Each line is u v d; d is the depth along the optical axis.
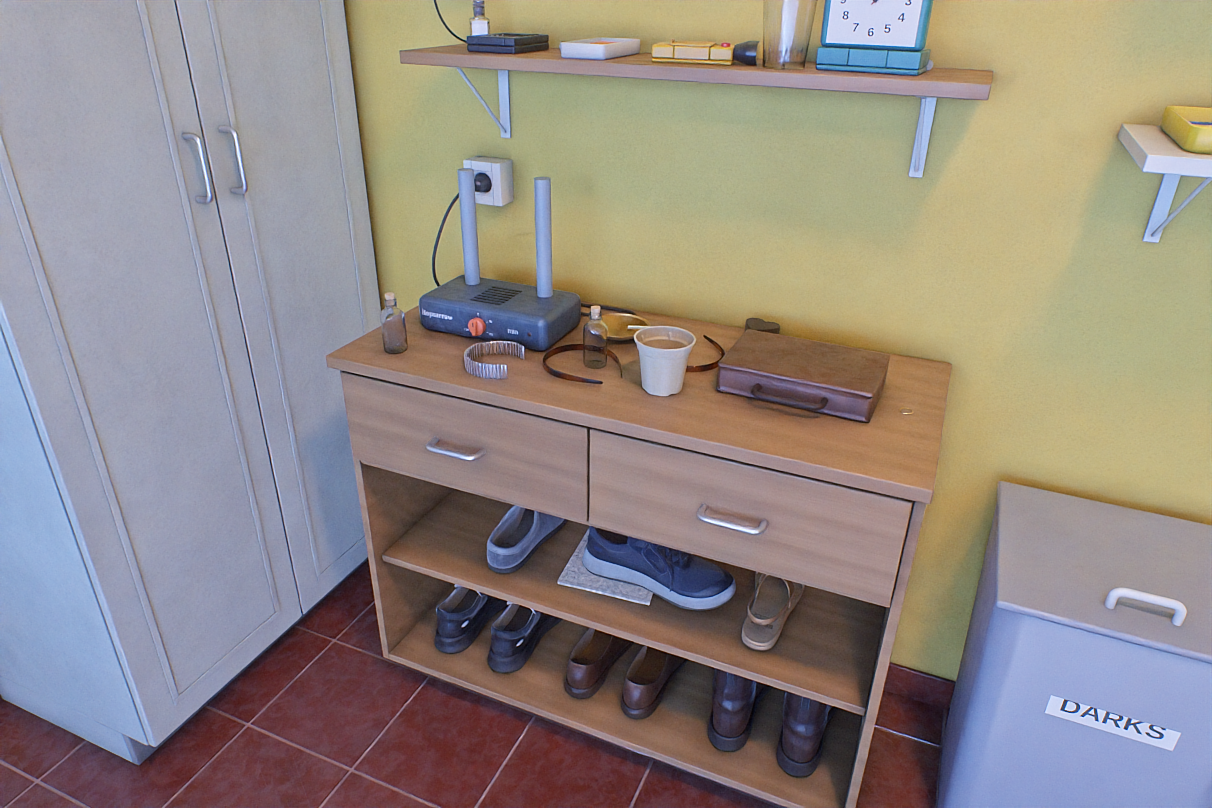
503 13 1.444
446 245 1.704
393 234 1.748
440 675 1.651
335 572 1.856
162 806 1.460
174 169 1.277
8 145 1.051
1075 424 1.348
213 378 1.428
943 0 1.174
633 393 1.256
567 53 1.248
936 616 1.606
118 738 1.515
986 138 1.225
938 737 1.618
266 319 1.514
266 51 1.395
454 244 1.695
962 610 1.578
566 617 1.460
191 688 1.520
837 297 1.418
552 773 1.532
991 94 1.199
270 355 1.541
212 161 1.339
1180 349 1.240
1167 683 1.083
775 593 1.492
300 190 1.529
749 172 1.388
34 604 1.418
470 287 1.481
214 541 1.504
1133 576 1.177
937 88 1.047
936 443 1.134
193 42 1.265
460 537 1.648
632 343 1.428
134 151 1.211
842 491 1.086
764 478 1.126
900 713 1.670
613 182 1.495
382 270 1.801
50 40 1.072
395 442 1.391
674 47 1.196
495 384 1.276
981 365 1.368
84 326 1.193
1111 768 1.178
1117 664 1.100
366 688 1.707
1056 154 1.198
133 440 1.305
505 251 1.652
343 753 1.564
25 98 1.058
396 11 1.526
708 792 1.501
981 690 1.225
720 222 1.446
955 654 1.626
